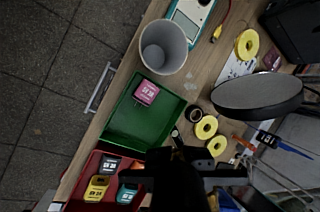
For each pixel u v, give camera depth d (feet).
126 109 0.778
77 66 3.032
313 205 3.038
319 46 0.884
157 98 0.828
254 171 6.892
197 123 0.969
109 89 0.725
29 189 3.417
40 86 2.897
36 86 2.873
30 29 2.591
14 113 2.871
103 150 0.704
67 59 2.930
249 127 1.238
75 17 2.777
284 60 1.169
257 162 6.956
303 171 5.370
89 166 0.797
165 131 0.868
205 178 0.419
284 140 6.369
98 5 2.854
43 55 2.769
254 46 0.955
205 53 0.872
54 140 3.299
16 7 2.444
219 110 0.755
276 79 0.681
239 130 1.224
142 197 0.908
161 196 0.278
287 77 0.650
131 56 0.717
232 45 0.929
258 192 0.979
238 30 0.911
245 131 1.255
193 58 0.851
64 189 0.796
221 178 0.411
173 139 0.941
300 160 5.587
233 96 0.740
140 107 0.805
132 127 0.824
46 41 2.723
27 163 3.232
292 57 1.099
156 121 0.872
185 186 0.295
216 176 0.439
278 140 1.041
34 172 3.345
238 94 0.733
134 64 0.734
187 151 0.551
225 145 1.147
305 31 0.837
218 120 1.091
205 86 0.947
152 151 0.516
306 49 0.958
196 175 0.371
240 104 0.643
